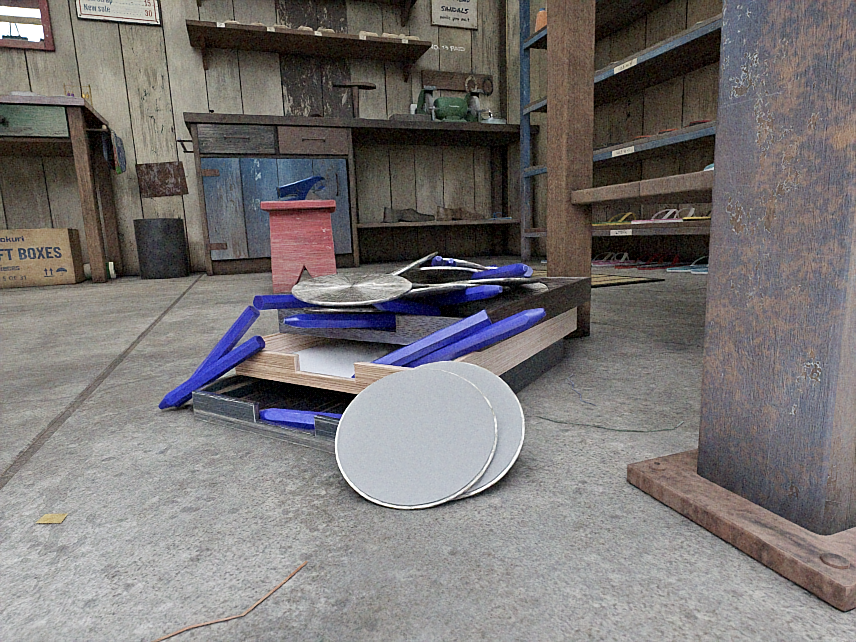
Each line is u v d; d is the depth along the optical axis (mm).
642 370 550
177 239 2398
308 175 2488
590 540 254
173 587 232
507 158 3223
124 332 931
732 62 248
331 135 2496
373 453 315
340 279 467
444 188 3201
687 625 198
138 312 1204
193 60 2644
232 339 471
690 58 1751
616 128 2304
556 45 672
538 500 294
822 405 224
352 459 314
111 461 371
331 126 2486
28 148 2263
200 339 829
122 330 954
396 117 2617
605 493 298
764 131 236
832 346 218
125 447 395
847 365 217
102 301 1483
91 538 273
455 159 3198
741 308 255
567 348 665
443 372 353
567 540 255
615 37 2257
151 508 302
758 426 253
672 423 400
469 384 343
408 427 325
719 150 258
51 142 2156
